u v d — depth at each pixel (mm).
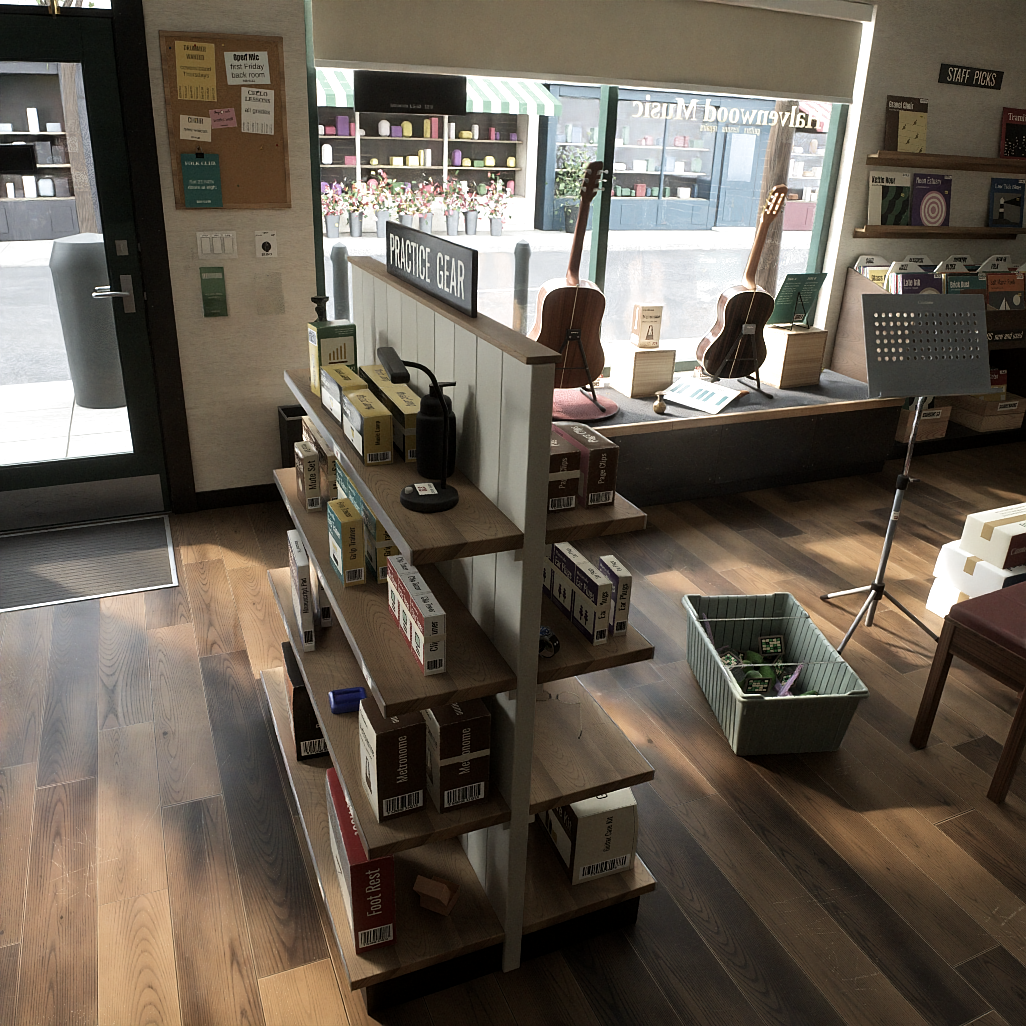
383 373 1899
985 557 3132
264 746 2487
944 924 1971
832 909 2009
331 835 1883
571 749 1808
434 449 1565
